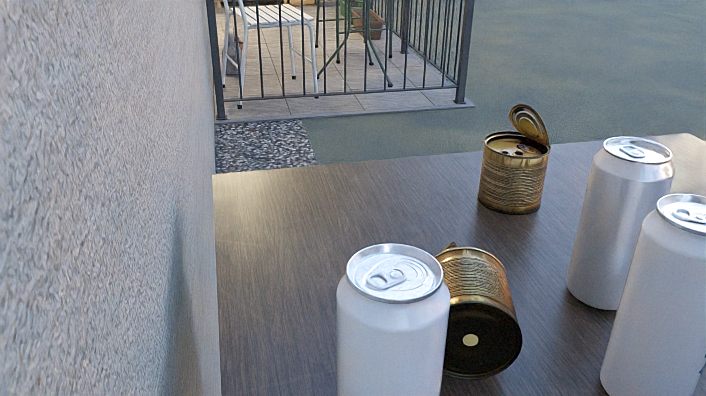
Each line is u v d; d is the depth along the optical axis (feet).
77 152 1.044
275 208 2.396
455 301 1.489
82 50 1.151
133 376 1.349
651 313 1.341
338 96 11.262
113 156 1.354
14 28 0.785
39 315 0.778
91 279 1.059
